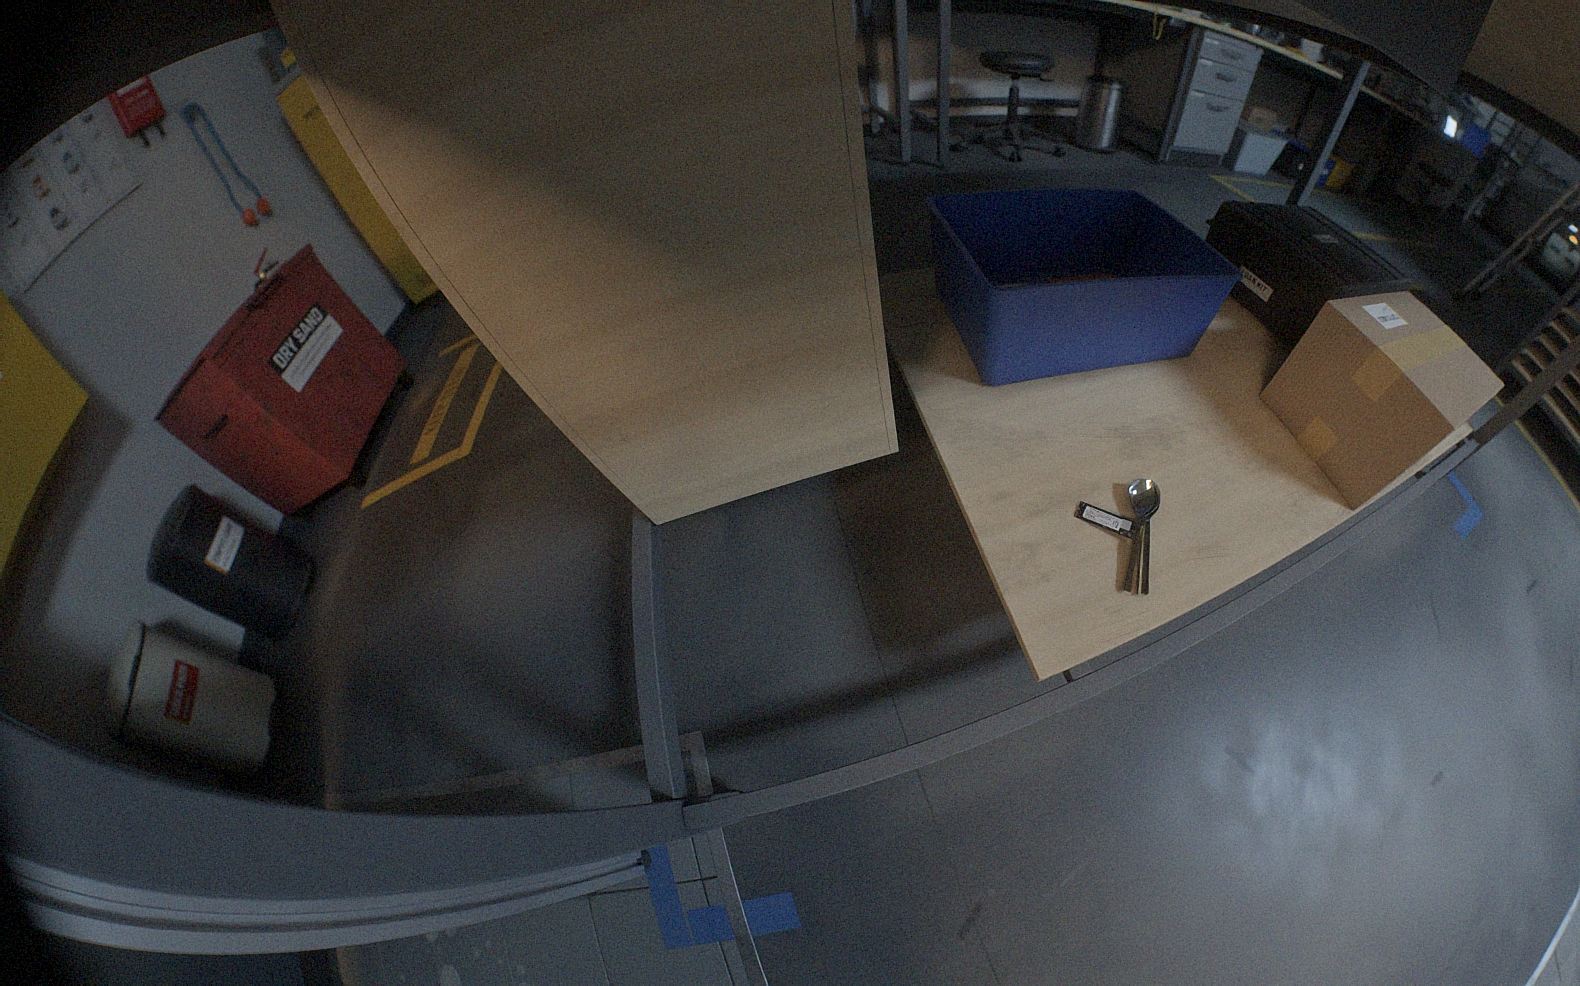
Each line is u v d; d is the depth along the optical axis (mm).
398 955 239
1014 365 580
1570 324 853
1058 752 542
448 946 286
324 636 509
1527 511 762
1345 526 731
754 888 435
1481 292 1470
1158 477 537
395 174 123
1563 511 766
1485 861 359
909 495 752
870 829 487
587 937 361
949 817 498
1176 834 476
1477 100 2079
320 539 641
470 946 300
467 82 115
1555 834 334
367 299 977
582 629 603
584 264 242
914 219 1319
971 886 451
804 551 693
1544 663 532
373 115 90
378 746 428
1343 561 689
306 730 388
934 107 1904
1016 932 418
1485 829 390
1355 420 476
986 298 486
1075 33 1685
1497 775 436
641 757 510
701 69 178
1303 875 422
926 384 614
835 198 284
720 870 442
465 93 118
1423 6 125
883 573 677
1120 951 397
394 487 743
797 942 402
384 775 404
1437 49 155
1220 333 714
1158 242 661
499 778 456
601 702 546
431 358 1046
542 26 116
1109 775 523
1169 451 560
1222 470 546
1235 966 366
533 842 172
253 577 388
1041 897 442
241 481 424
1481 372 420
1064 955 399
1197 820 483
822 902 433
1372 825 443
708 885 430
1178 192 1630
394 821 95
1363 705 547
